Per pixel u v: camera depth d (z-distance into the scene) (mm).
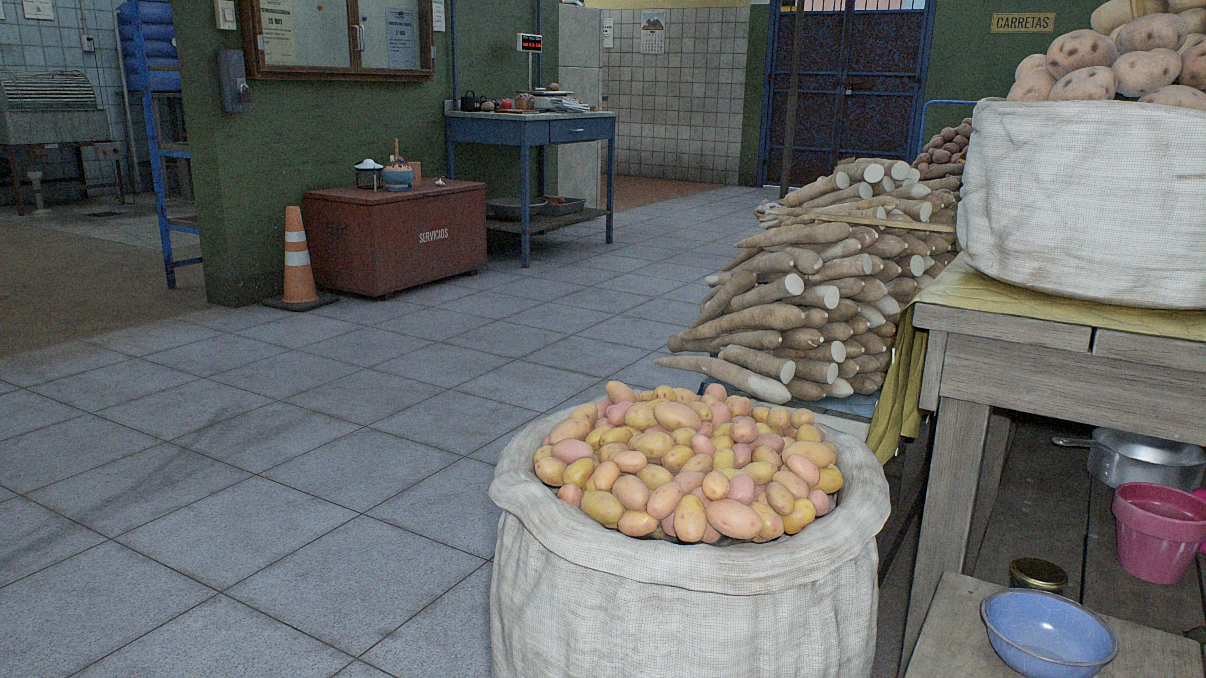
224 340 3428
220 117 3664
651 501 856
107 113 7101
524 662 918
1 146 6026
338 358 3247
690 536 830
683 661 833
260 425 2615
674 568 798
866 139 8274
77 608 1710
